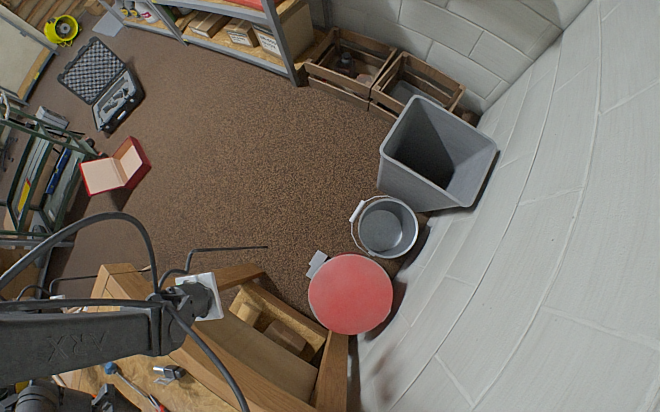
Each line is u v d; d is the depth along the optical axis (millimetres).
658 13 142
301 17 1043
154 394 357
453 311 509
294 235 1283
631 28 213
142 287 442
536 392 193
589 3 379
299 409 393
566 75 455
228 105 1406
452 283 599
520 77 856
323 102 1360
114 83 1404
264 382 420
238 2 865
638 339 114
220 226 1317
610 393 112
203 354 392
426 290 740
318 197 1297
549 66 582
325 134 1335
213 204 1335
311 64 1137
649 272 132
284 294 1251
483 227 606
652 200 153
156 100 1470
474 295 468
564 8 461
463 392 309
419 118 861
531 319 279
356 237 1260
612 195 223
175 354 365
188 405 351
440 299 609
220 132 1386
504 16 653
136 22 1500
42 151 960
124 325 186
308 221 1286
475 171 788
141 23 1487
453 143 869
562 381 171
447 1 745
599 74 313
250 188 1329
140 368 365
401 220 1211
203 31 1301
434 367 430
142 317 215
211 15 1303
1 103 648
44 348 97
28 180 946
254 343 658
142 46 1581
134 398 358
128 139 1373
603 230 221
